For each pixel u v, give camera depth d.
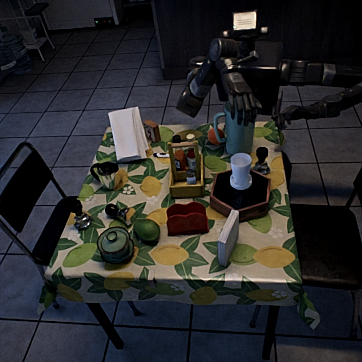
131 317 1.732
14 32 4.151
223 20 3.001
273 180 1.261
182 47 3.210
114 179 1.294
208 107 3.021
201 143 1.464
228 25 3.027
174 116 2.981
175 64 3.338
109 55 4.057
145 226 1.088
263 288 0.999
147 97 3.264
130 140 1.407
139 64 3.793
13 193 1.371
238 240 1.091
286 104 2.918
